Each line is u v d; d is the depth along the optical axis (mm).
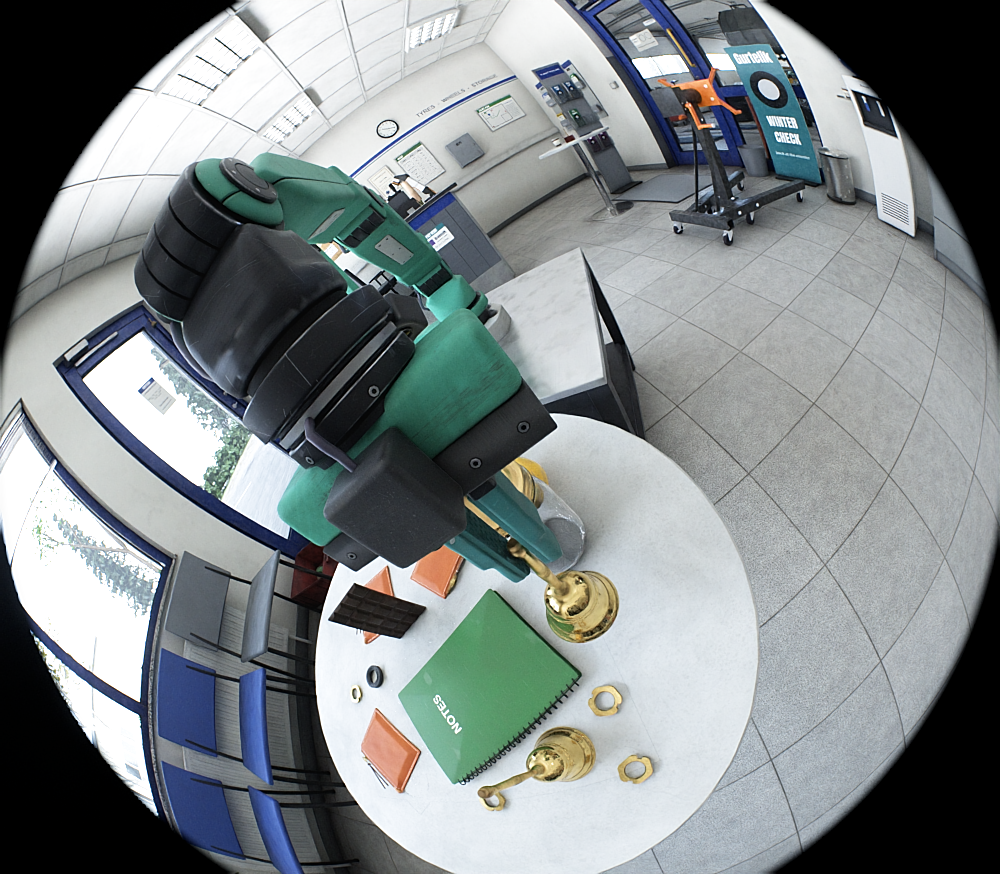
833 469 496
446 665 309
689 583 235
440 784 212
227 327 66
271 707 796
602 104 2065
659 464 322
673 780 125
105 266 638
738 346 871
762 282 918
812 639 346
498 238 3688
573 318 598
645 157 2402
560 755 168
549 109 2771
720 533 242
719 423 793
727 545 231
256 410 73
